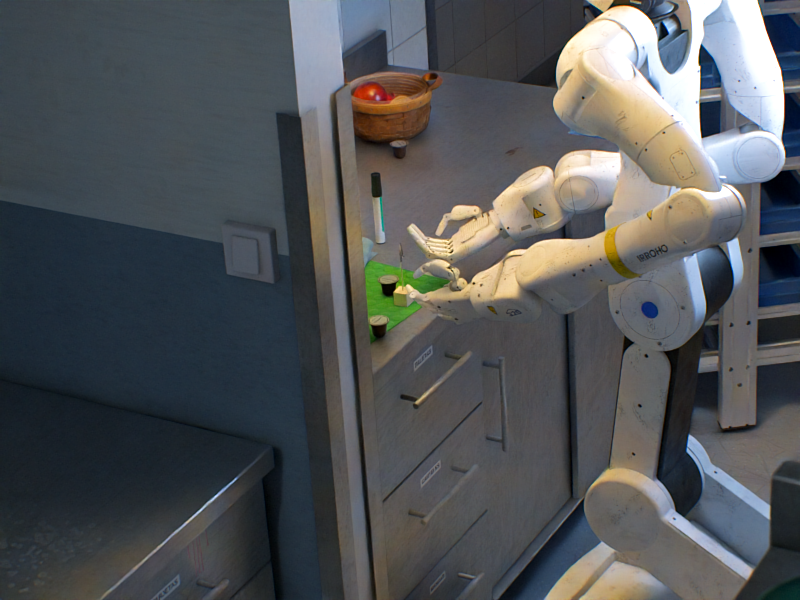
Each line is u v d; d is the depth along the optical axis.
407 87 4.315
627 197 3.305
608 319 4.309
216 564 3.162
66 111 3.144
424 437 3.646
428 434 3.657
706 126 4.819
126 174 3.141
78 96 3.119
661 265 3.033
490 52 6.480
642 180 3.301
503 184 4.016
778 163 3.446
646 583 3.842
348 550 3.284
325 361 3.109
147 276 3.213
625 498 3.557
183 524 3.016
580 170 3.482
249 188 3.034
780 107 3.440
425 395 3.526
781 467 1.572
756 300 4.719
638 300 3.366
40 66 3.130
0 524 3.044
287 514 3.291
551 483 4.250
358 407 3.243
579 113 3.053
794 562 1.564
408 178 4.068
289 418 3.197
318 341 3.090
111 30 3.031
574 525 4.567
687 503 3.610
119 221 3.190
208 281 3.155
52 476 3.155
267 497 3.296
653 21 3.204
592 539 4.514
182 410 3.304
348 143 3.052
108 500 3.085
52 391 3.433
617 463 3.579
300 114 2.933
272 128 2.964
